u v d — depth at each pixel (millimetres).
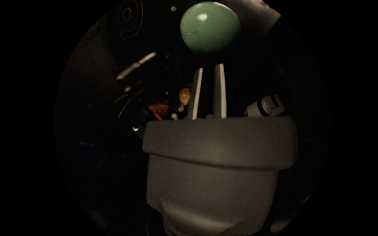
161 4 86
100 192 927
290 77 562
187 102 377
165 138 52
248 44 142
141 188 2316
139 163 2921
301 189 387
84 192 248
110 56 352
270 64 547
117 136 939
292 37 225
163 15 116
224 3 81
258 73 675
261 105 513
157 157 54
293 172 1539
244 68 232
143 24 143
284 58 480
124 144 1063
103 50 276
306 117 643
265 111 499
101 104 510
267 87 720
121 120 864
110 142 632
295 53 339
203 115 76
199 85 70
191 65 281
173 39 181
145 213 1364
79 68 189
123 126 959
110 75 449
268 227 104
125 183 1934
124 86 403
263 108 501
